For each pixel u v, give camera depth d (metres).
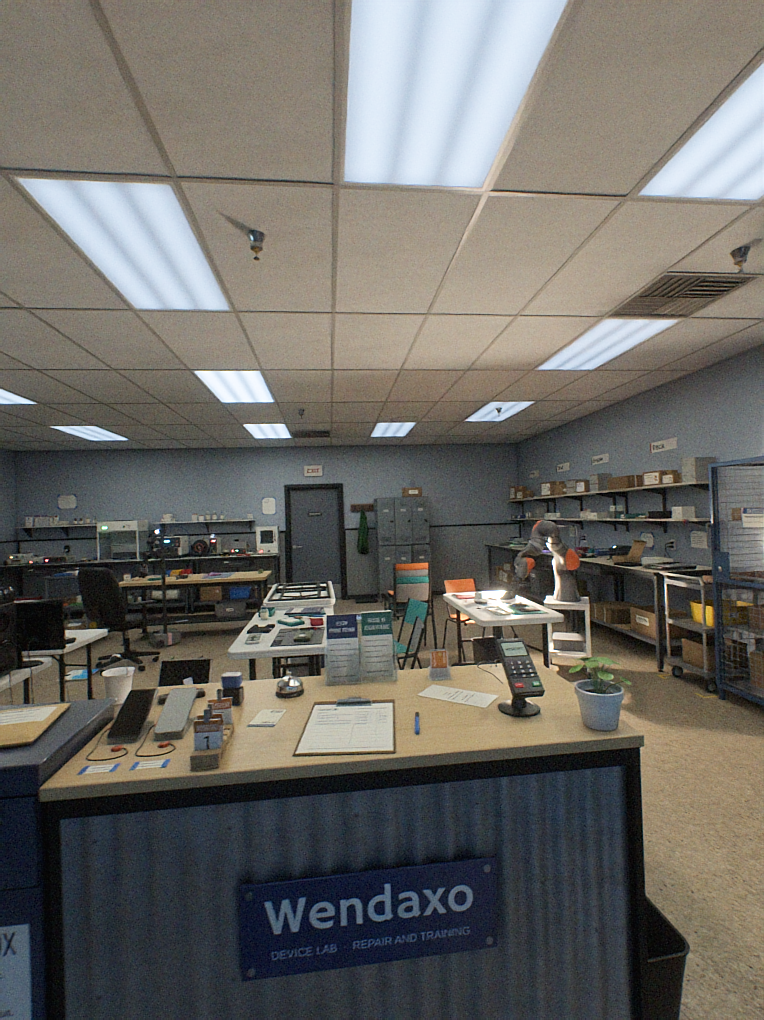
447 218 2.202
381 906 1.086
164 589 5.953
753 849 2.126
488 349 3.985
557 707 1.327
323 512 9.069
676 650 4.481
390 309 3.150
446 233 2.319
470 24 1.330
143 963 1.047
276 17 1.297
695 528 4.883
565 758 1.143
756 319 3.511
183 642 6.146
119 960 1.048
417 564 5.033
